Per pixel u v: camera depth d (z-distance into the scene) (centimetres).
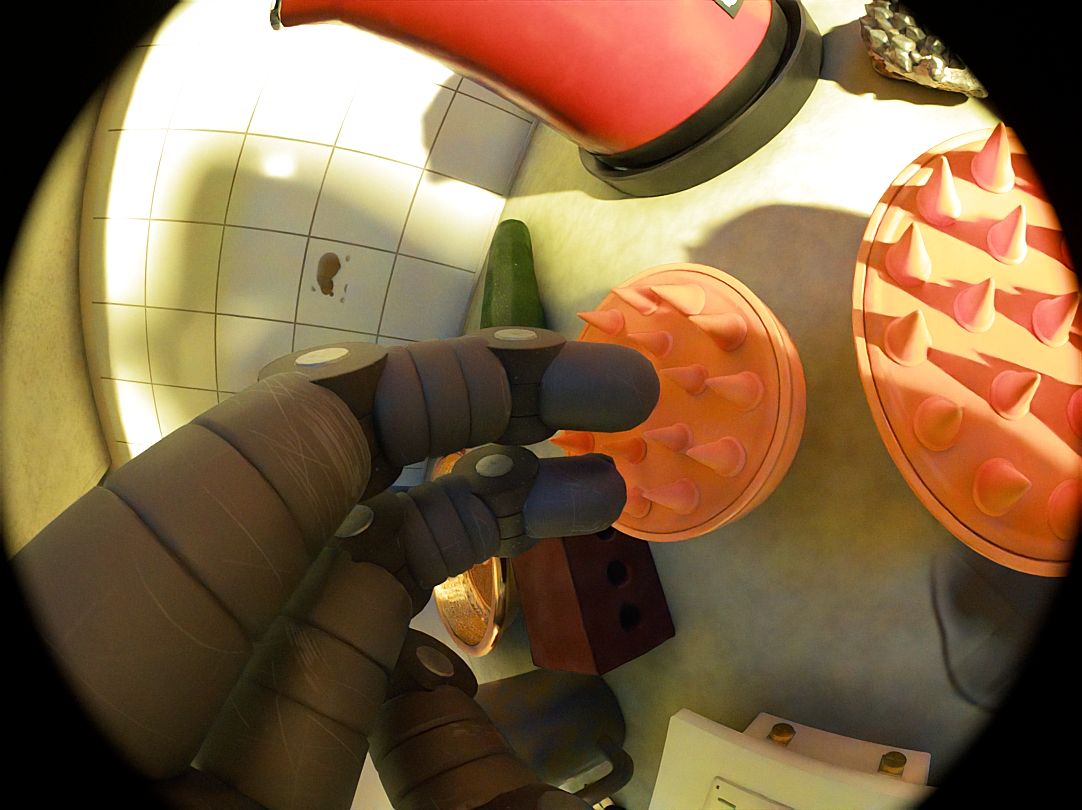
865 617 6.5
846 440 8.4
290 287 31.2
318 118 22.5
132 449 27.3
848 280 8.3
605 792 8.3
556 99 11.2
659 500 7.4
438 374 5.1
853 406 8.3
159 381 26.8
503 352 5.7
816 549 8.7
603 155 15.7
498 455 7.4
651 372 6.2
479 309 38.9
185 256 22.7
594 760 11.9
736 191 12.1
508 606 20.1
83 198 10.9
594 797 8.0
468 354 5.5
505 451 7.7
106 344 20.3
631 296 9.1
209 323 27.9
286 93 19.0
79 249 13.4
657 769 11.0
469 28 7.4
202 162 18.5
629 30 7.1
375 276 35.3
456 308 42.0
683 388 8.6
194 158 17.7
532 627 13.9
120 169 12.4
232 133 18.6
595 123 12.3
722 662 10.5
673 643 12.8
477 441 5.9
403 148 28.6
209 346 29.1
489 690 14.2
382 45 20.1
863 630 6.4
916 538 5.8
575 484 6.7
